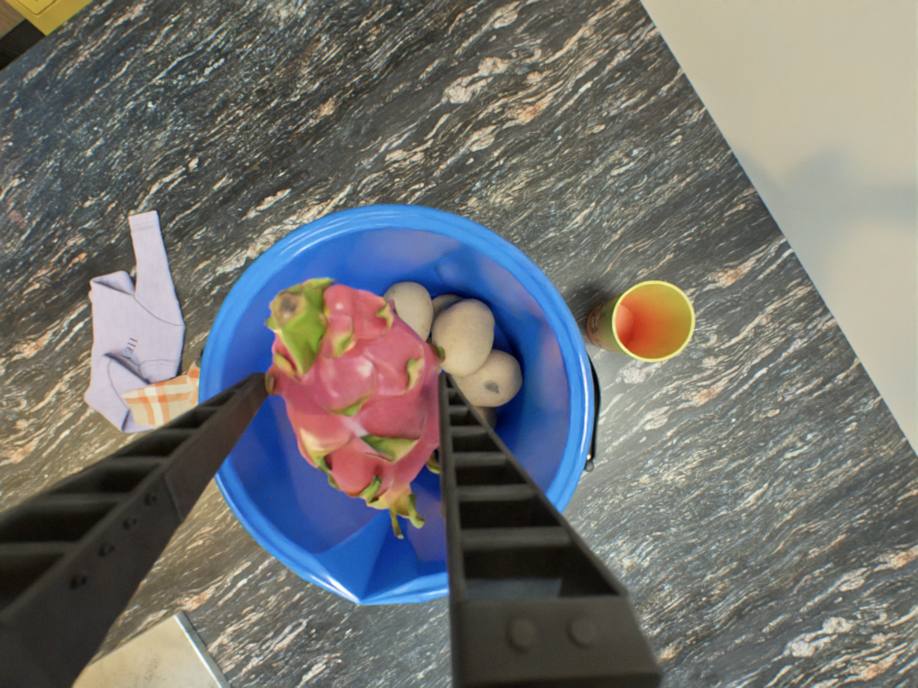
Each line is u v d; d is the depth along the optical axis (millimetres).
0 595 78
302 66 512
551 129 499
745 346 500
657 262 500
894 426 495
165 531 99
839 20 322
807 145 402
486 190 507
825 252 452
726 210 493
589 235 503
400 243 289
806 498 505
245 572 551
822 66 351
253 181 523
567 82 495
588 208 502
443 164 509
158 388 522
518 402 453
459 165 508
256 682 559
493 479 112
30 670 65
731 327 499
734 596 516
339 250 281
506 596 90
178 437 115
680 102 489
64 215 540
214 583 555
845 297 461
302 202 521
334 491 347
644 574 521
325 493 336
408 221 252
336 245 271
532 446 333
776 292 494
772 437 503
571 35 492
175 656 548
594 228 502
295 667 554
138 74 524
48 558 75
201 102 522
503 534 83
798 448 502
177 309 534
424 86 505
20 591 78
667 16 464
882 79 318
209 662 551
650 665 60
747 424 504
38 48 530
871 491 500
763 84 408
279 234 525
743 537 512
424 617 540
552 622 65
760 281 495
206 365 261
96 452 554
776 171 450
